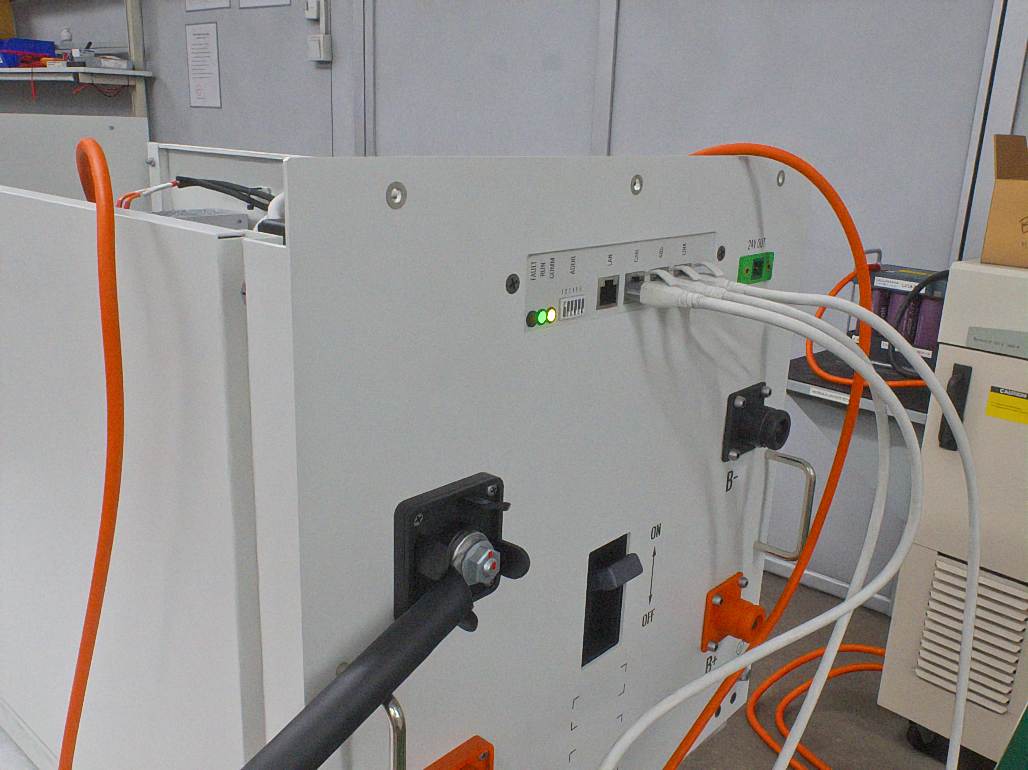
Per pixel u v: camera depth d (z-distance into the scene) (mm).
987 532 1549
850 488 2285
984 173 1943
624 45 2461
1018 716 1564
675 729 569
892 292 1893
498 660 411
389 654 314
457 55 2852
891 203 2089
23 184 966
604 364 423
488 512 373
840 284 1839
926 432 1597
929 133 2009
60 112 4652
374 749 361
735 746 1774
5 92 5028
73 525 442
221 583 351
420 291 326
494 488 370
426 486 351
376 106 3133
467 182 332
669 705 387
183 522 363
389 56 3047
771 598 2341
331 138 3319
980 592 1570
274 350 298
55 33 4526
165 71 3947
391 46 3032
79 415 412
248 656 357
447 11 2844
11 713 571
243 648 355
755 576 612
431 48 2917
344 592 331
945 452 1578
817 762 1718
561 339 395
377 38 3067
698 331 482
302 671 324
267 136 3565
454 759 394
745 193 488
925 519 1624
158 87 4008
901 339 425
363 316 309
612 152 2550
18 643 534
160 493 372
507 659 417
